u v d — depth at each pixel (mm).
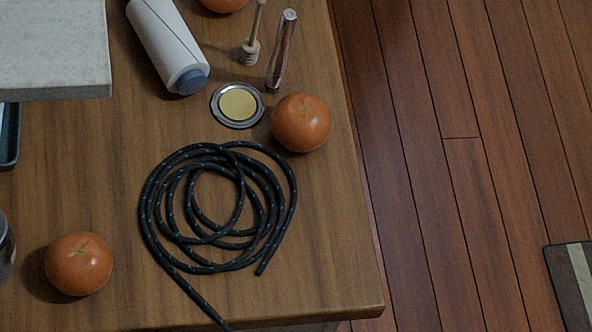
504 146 2343
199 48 1299
